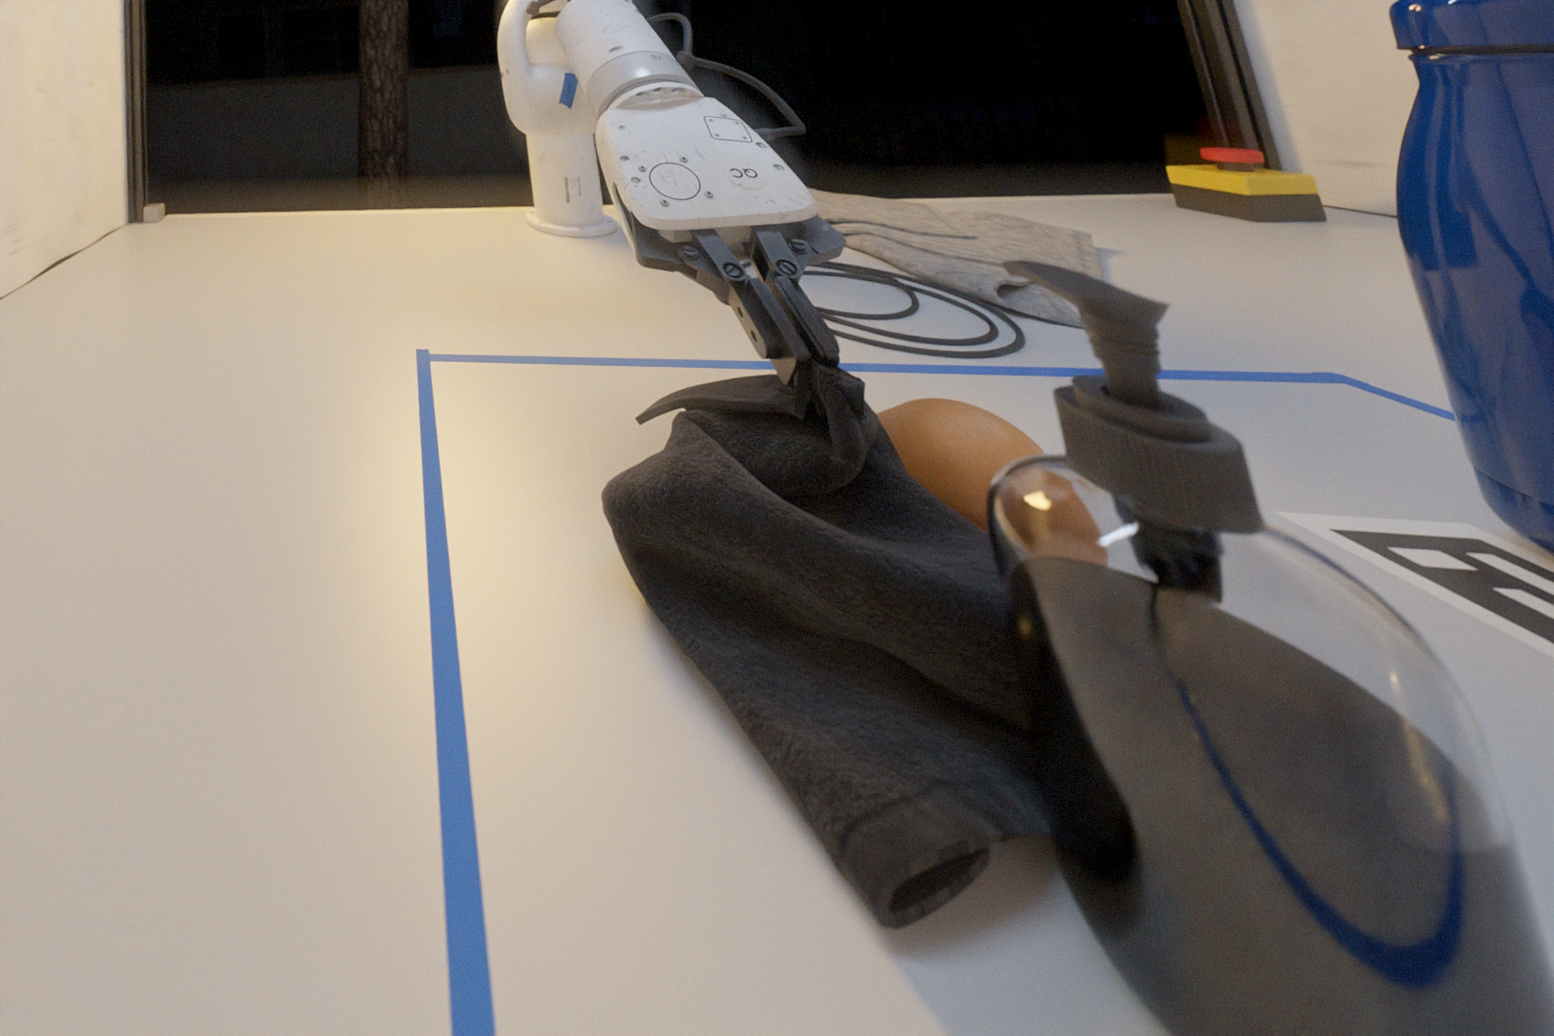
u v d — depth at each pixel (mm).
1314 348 397
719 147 346
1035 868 163
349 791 191
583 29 469
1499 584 232
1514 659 206
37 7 778
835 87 3505
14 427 406
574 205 753
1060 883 160
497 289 589
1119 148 3804
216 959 156
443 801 186
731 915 158
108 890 171
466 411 390
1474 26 248
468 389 416
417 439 365
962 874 158
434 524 297
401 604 255
